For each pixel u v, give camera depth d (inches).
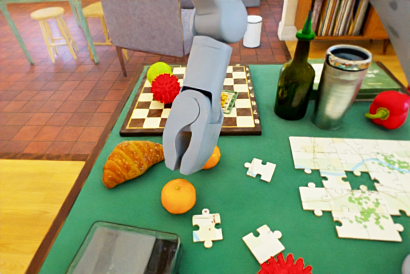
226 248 15.58
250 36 101.71
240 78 29.73
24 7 172.66
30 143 66.57
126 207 18.06
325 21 89.36
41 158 62.03
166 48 74.47
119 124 25.19
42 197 53.46
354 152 20.81
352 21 88.84
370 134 22.54
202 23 15.39
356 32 91.26
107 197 18.77
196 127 15.03
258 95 27.91
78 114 75.32
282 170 19.95
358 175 19.09
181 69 32.05
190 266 14.88
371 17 86.09
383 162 19.88
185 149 17.01
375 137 22.23
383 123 22.22
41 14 92.75
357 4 86.01
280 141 22.38
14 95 85.35
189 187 16.94
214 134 16.82
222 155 21.44
